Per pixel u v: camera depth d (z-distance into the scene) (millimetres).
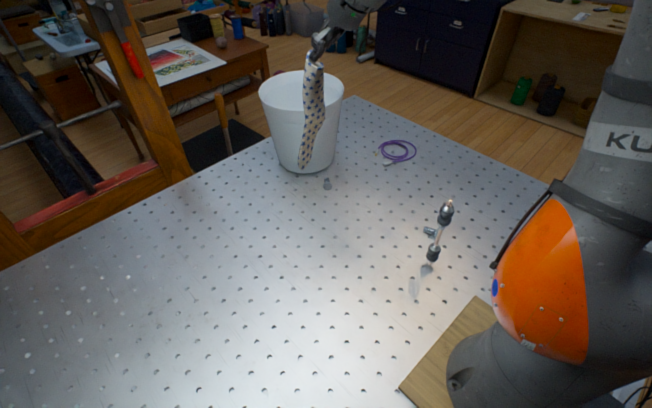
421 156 1325
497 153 2741
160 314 884
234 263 991
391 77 3723
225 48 2406
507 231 1053
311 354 804
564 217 423
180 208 1153
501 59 3318
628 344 399
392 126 1476
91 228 1098
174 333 847
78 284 952
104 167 2722
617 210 380
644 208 371
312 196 1181
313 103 886
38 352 821
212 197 1188
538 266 432
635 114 365
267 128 3067
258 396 744
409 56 3585
